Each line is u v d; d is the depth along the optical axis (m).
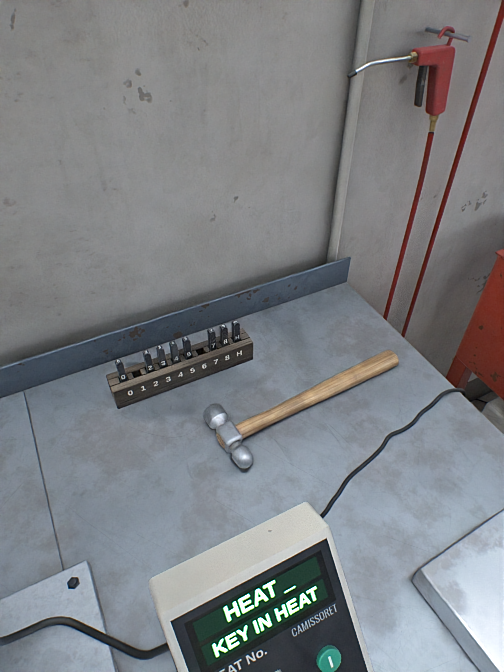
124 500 0.635
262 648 0.402
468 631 0.494
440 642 0.521
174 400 0.754
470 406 0.749
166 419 0.728
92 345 0.770
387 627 0.531
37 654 0.497
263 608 0.402
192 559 0.416
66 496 0.638
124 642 0.519
